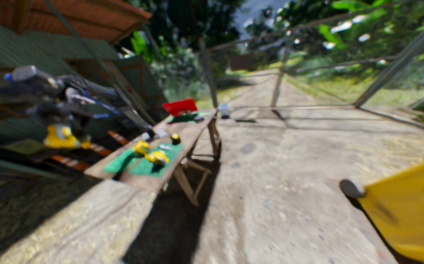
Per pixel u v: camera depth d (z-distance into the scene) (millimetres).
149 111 4311
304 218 798
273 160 1307
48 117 327
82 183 1427
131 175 538
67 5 1473
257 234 759
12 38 1591
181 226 863
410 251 535
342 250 646
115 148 2109
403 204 572
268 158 1345
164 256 730
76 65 3470
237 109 3078
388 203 634
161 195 1119
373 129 1534
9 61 1587
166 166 554
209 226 837
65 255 809
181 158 606
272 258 657
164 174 513
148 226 895
